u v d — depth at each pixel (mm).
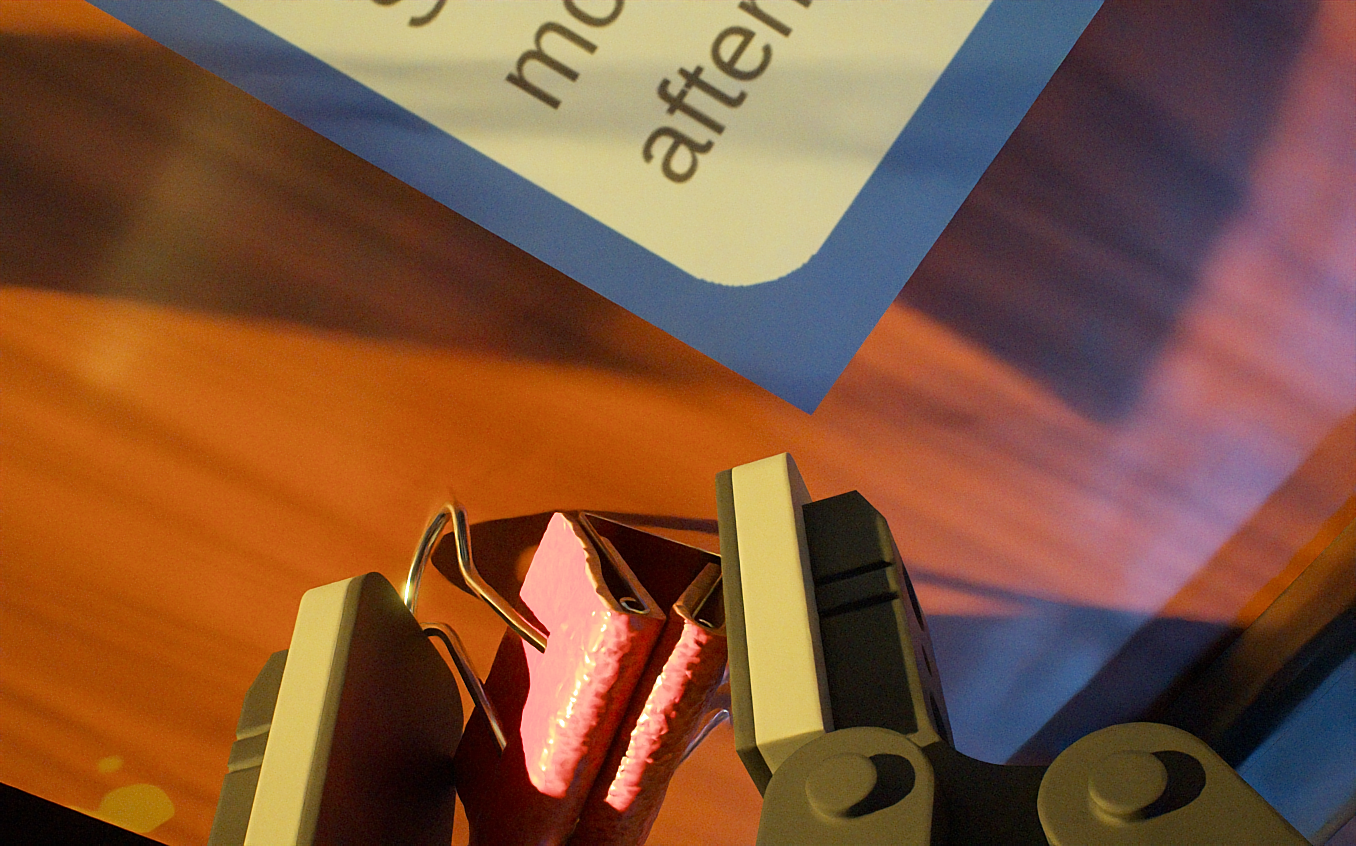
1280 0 149
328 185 149
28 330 152
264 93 141
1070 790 99
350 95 141
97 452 156
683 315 150
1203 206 156
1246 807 93
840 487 163
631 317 156
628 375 157
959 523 165
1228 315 159
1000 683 172
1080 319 159
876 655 121
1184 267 158
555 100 143
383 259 152
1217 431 164
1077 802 98
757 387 159
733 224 148
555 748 129
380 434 158
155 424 156
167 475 158
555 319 155
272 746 131
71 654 163
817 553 133
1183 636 171
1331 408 164
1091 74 151
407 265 152
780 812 106
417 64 141
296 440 157
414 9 139
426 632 156
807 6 142
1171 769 97
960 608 168
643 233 147
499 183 145
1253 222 156
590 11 141
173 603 162
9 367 153
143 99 145
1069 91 151
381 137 143
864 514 135
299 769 128
